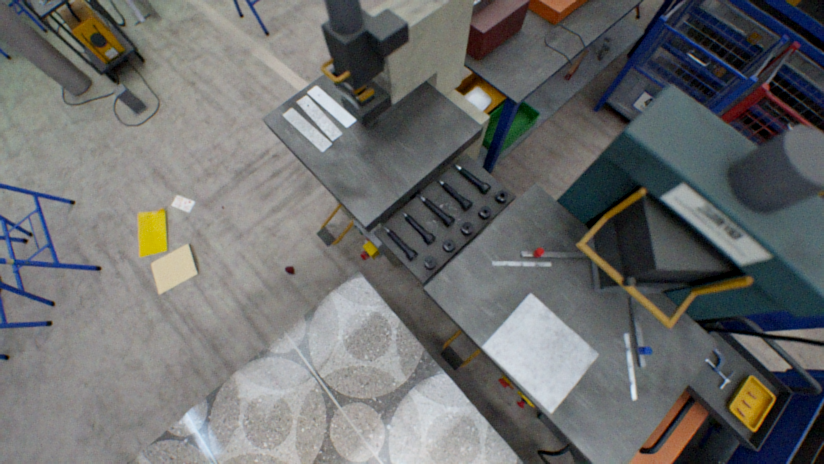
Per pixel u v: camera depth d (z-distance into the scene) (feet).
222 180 7.052
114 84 8.139
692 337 2.939
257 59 8.116
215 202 6.892
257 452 3.333
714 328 3.338
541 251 3.099
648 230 2.402
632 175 2.337
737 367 3.415
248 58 8.144
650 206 2.448
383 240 3.592
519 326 3.036
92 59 7.871
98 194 7.097
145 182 7.131
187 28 8.642
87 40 6.915
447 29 3.137
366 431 3.366
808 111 5.951
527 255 3.191
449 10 2.945
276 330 6.023
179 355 5.938
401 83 3.275
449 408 3.406
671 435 3.652
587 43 4.157
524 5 3.854
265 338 5.985
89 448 5.458
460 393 3.447
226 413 3.460
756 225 1.896
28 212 7.051
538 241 3.284
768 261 1.921
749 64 5.508
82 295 6.367
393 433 3.352
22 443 5.485
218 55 8.236
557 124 7.166
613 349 2.942
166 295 6.303
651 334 2.966
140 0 9.093
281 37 8.322
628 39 6.965
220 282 6.345
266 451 3.334
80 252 6.669
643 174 2.255
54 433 5.543
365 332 3.678
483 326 3.053
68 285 6.446
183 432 3.409
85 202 7.050
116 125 7.694
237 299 6.228
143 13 8.988
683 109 2.171
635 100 6.334
